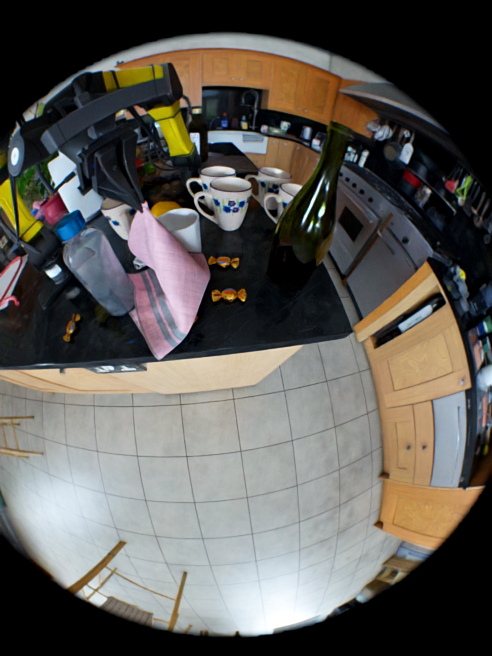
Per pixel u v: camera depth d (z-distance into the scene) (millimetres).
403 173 690
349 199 970
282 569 544
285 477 919
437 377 529
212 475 927
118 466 900
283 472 933
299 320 310
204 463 957
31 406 962
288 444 1007
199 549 669
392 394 888
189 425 1047
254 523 781
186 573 520
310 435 1027
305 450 987
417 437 590
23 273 370
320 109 883
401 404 792
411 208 744
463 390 322
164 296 318
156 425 1036
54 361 265
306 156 1318
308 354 1240
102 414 1032
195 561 607
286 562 584
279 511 815
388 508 572
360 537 586
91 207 418
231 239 385
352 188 956
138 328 297
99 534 600
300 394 1133
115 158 111
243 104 1027
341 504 790
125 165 133
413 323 730
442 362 497
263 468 948
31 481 642
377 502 732
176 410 1080
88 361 271
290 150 1474
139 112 879
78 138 73
